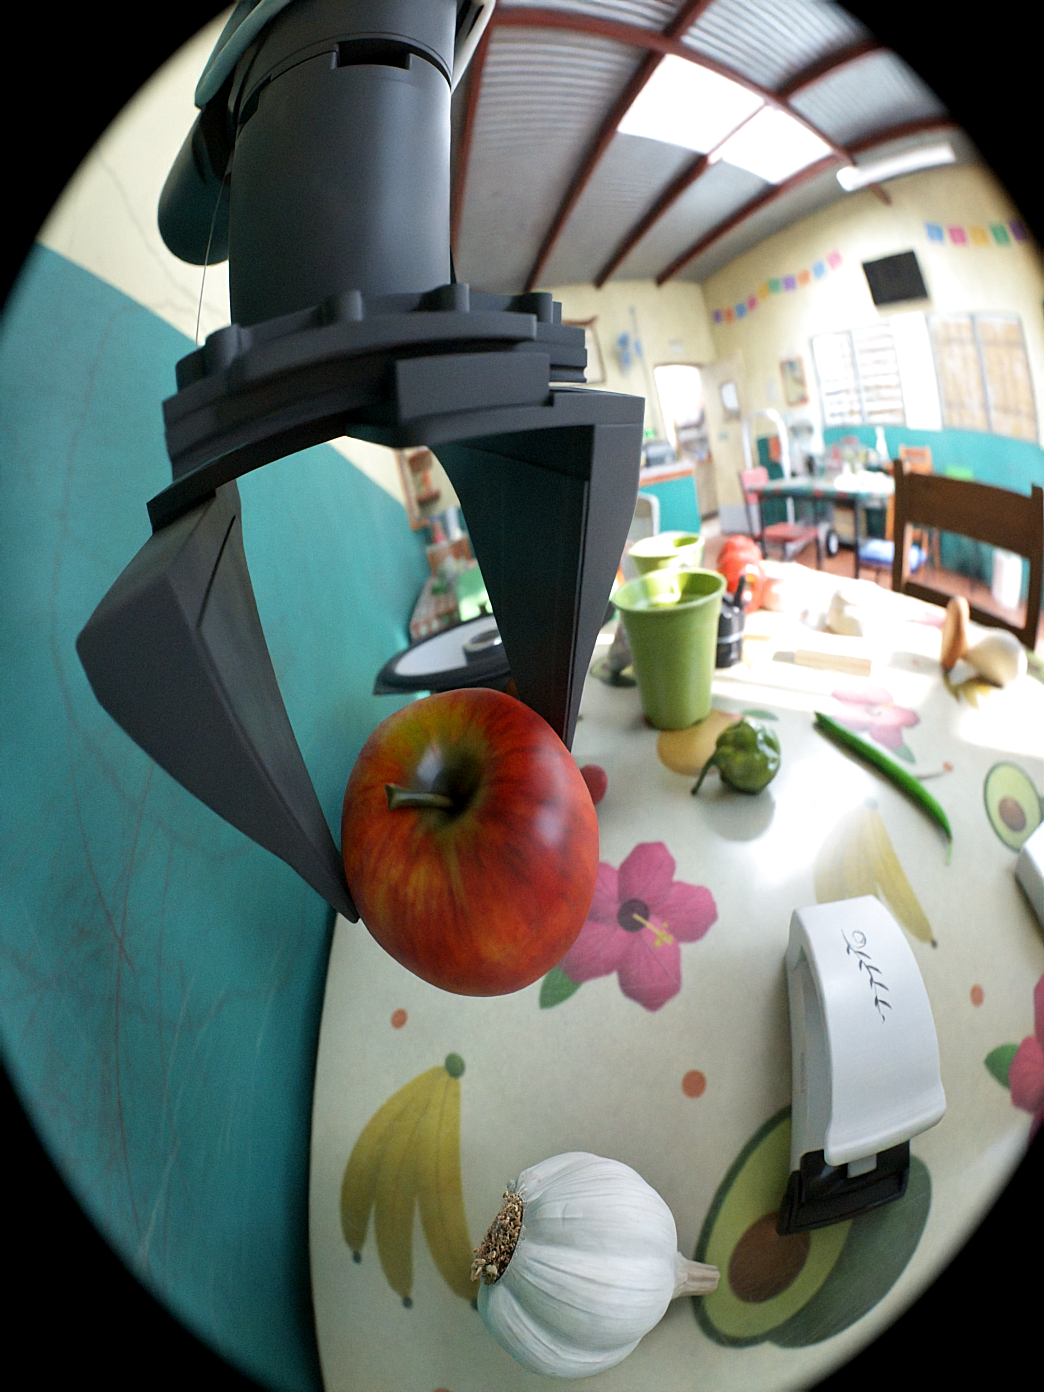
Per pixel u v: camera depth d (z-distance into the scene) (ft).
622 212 7.435
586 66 2.479
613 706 1.118
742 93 2.377
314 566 1.242
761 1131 0.241
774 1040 0.319
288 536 1.028
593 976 0.492
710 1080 0.318
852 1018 0.205
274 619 0.853
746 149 4.080
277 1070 0.377
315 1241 0.180
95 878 0.182
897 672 0.751
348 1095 0.379
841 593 1.017
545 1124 0.334
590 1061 0.390
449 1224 0.235
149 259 0.215
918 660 0.742
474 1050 0.434
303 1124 0.363
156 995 0.218
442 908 0.208
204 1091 0.219
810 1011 0.281
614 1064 0.378
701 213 7.360
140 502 0.344
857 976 0.236
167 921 0.287
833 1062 0.185
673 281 12.384
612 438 0.236
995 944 0.172
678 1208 0.210
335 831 0.941
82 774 0.196
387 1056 0.435
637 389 13.490
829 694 0.811
